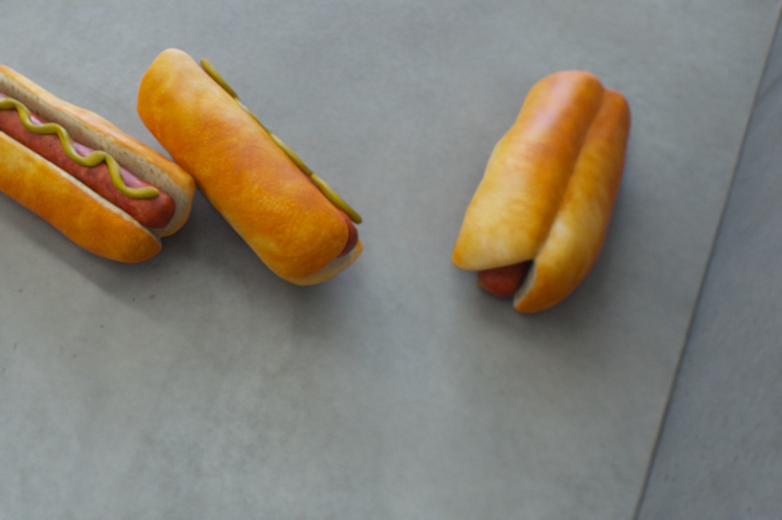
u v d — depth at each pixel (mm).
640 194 459
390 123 492
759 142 448
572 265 385
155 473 371
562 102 429
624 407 386
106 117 497
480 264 398
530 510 359
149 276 431
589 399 389
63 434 382
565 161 407
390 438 379
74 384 396
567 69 516
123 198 406
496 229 392
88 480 369
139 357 404
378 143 483
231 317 417
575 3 552
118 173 407
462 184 464
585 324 412
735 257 396
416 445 377
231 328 413
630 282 426
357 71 517
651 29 537
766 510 259
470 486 366
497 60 522
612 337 408
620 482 366
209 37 537
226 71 519
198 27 543
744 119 490
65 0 560
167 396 392
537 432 380
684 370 385
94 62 525
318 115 496
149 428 383
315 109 499
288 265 387
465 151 478
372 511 360
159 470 372
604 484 366
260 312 418
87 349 407
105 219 402
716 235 439
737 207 429
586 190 403
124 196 406
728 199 450
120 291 426
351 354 404
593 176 408
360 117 495
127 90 510
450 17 546
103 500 364
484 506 361
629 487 365
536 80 511
